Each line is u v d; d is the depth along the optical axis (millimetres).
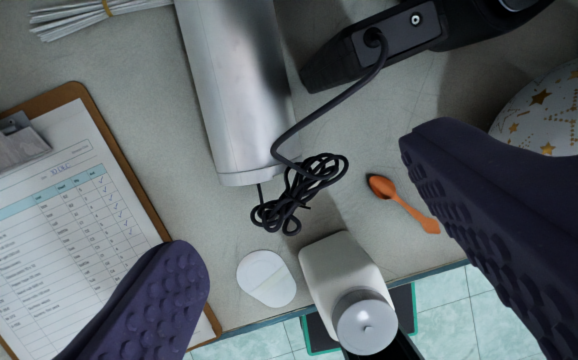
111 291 374
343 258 319
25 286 364
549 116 263
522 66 365
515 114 295
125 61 328
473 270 1409
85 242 359
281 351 1410
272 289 393
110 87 332
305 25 336
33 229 351
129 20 320
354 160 371
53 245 357
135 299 61
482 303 1449
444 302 1431
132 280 67
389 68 353
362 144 368
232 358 1396
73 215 352
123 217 356
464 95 366
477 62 360
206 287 84
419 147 58
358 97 356
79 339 54
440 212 55
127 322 57
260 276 389
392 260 402
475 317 1462
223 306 395
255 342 1389
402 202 380
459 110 369
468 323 1465
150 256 75
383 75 354
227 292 392
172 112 342
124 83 332
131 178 350
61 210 349
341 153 368
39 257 358
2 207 343
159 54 329
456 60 357
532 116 276
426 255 405
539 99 278
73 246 359
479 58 359
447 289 1418
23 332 374
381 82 355
